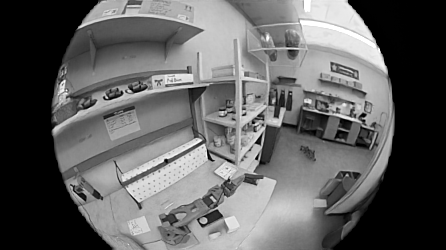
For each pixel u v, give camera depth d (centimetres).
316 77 213.8
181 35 46.6
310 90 243.1
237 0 84.8
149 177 37.2
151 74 47.5
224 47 100.8
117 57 27.6
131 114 45.1
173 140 74.5
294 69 257.5
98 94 23.6
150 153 58.6
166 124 67.8
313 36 129.6
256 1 80.5
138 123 49.8
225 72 68.8
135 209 24.1
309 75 229.1
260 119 134.8
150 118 56.8
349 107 143.2
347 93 139.6
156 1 16.0
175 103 71.1
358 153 77.8
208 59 87.1
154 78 37.8
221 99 115.1
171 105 68.7
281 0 58.9
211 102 103.0
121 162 38.9
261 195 42.9
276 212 76.2
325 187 67.9
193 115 79.7
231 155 87.4
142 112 51.4
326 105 190.1
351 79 110.5
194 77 80.0
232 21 99.9
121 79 32.7
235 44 50.5
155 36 37.7
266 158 162.2
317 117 246.3
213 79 70.2
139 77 44.7
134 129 47.8
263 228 58.6
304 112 276.9
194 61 75.6
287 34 88.8
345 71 121.0
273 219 67.4
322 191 69.7
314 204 60.2
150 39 38.7
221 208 37.6
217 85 105.2
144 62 44.2
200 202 22.4
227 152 92.0
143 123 53.0
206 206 21.1
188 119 77.9
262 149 163.1
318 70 200.0
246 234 21.6
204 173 63.0
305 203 70.7
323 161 131.3
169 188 47.4
